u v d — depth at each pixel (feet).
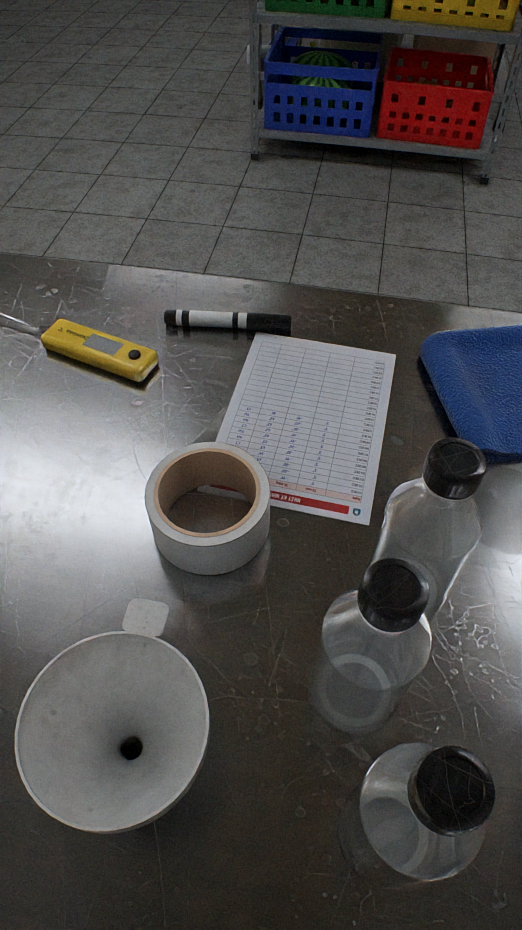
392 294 6.700
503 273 6.953
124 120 9.359
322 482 1.747
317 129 8.098
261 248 7.222
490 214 7.719
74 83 10.296
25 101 9.866
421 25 6.881
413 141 8.015
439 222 7.588
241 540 1.481
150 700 1.159
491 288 6.780
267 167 8.417
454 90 7.413
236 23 12.166
